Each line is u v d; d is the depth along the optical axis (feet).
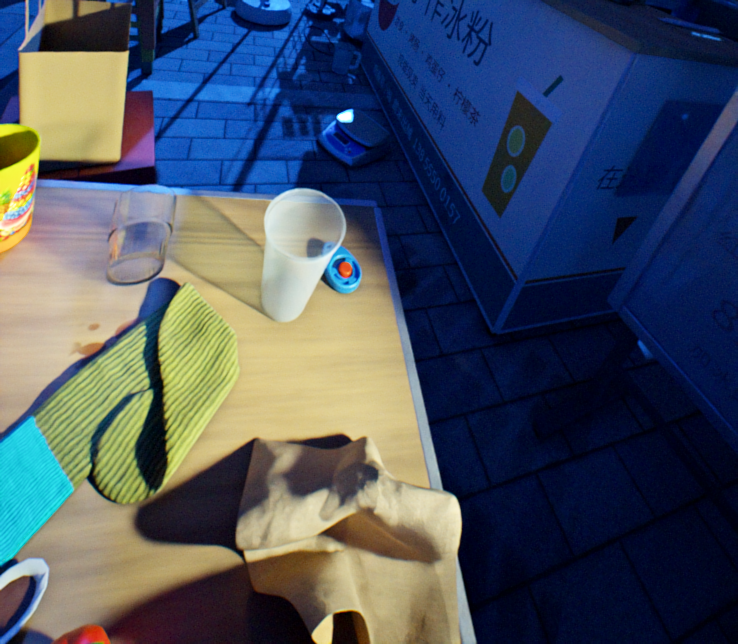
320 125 5.614
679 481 2.860
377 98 6.695
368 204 2.171
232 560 1.001
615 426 3.080
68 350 1.282
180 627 0.900
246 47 7.160
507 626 2.087
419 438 1.321
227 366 1.319
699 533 2.627
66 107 2.170
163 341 1.334
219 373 1.302
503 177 3.546
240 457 1.169
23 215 1.503
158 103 5.161
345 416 1.320
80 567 0.934
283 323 1.524
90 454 1.088
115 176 2.381
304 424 1.274
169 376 1.258
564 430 2.968
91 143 2.311
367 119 5.604
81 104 2.201
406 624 0.979
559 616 2.161
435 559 1.025
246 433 1.219
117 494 1.038
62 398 1.165
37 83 2.058
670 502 2.737
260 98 5.836
